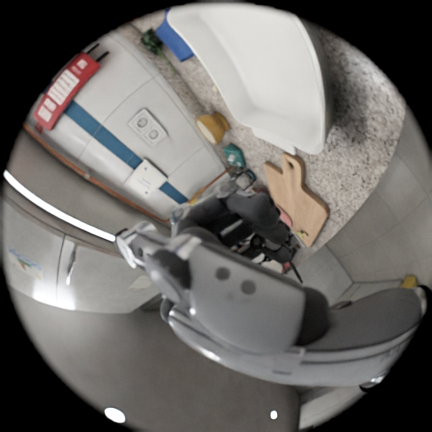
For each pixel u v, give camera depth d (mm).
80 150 280
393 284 518
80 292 347
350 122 80
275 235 88
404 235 372
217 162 694
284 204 461
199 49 88
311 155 199
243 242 1640
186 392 593
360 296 1075
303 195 299
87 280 336
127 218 527
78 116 182
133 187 532
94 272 336
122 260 380
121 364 472
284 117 167
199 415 343
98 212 376
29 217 85
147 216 699
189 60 175
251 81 149
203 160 645
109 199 472
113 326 709
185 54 134
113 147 371
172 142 499
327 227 304
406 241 350
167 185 645
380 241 735
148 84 262
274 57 72
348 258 1537
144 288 594
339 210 218
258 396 899
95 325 564
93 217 341
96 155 344
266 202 68
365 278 1193
